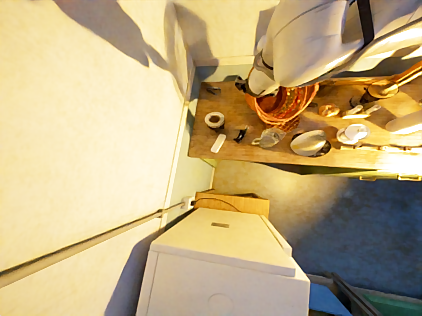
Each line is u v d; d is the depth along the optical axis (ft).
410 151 1.750
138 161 1.167
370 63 1.779
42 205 0.613
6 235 0.525
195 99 2.270
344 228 4.207
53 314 0.711
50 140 0.610
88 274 0.868
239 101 2.230
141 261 1.406
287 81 0.522
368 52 0.497
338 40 0.408
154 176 1.426
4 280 0.489
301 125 2.028
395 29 0.402
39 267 0.575
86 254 0.838
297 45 0.422
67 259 0.740
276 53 0.485
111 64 0.829
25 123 0.533
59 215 0.679
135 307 1.413
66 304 0.766
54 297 0.706
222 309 1.085
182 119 1.854
